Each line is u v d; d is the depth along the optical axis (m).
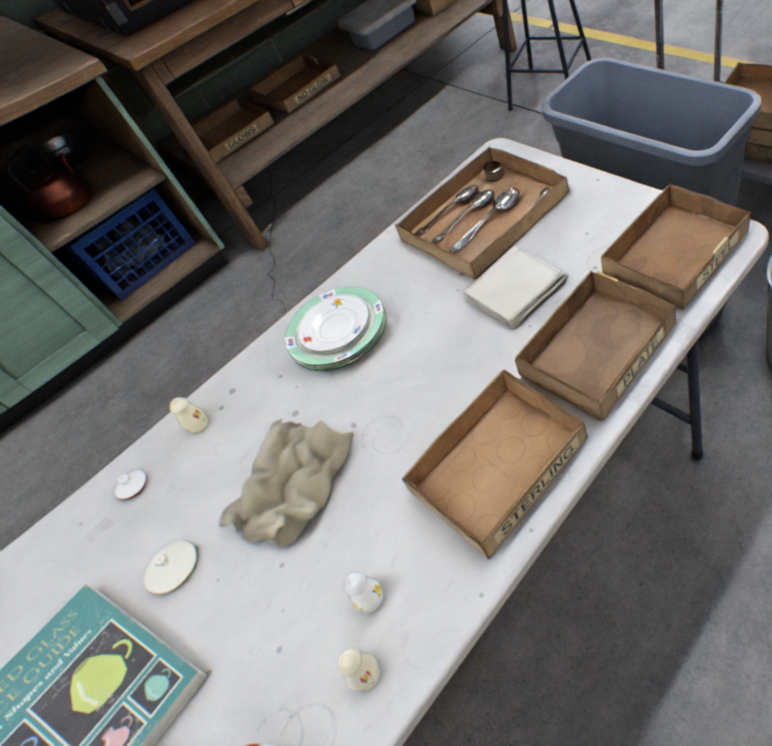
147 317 2.641
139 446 1.310
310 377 1.346
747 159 2.400
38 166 2.621
